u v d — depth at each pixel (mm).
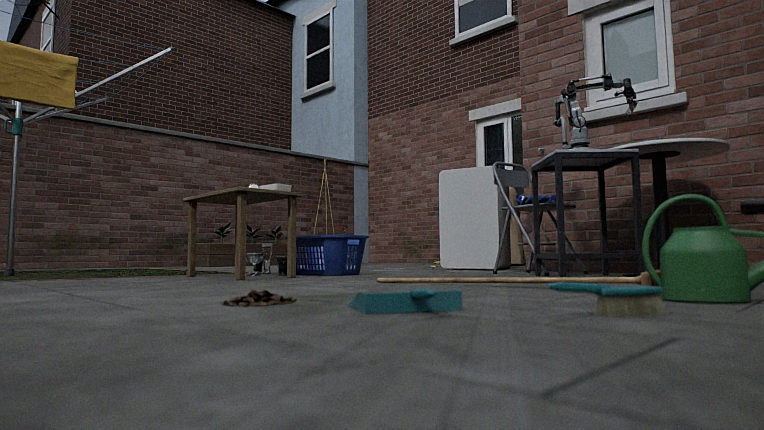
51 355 675
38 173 5520
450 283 2342
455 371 580
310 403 454
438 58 8037
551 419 407
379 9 9122
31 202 5457
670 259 1375
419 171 8203
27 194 5436
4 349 718
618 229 3437
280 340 807
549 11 3898
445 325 957
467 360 639
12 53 3082
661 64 3333
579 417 411
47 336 837
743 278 1301
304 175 8098
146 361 637
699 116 3114
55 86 3241
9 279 2961
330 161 8501
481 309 1223
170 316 1133
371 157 9061
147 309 1263
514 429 384
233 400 464
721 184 3011
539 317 1065
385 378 545
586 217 3604
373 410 434
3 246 5252
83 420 409
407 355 673
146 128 6354
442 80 7952
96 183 5930
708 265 1312
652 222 1430
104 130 6032
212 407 442
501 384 521
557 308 1234
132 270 4663
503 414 421
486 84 7342
